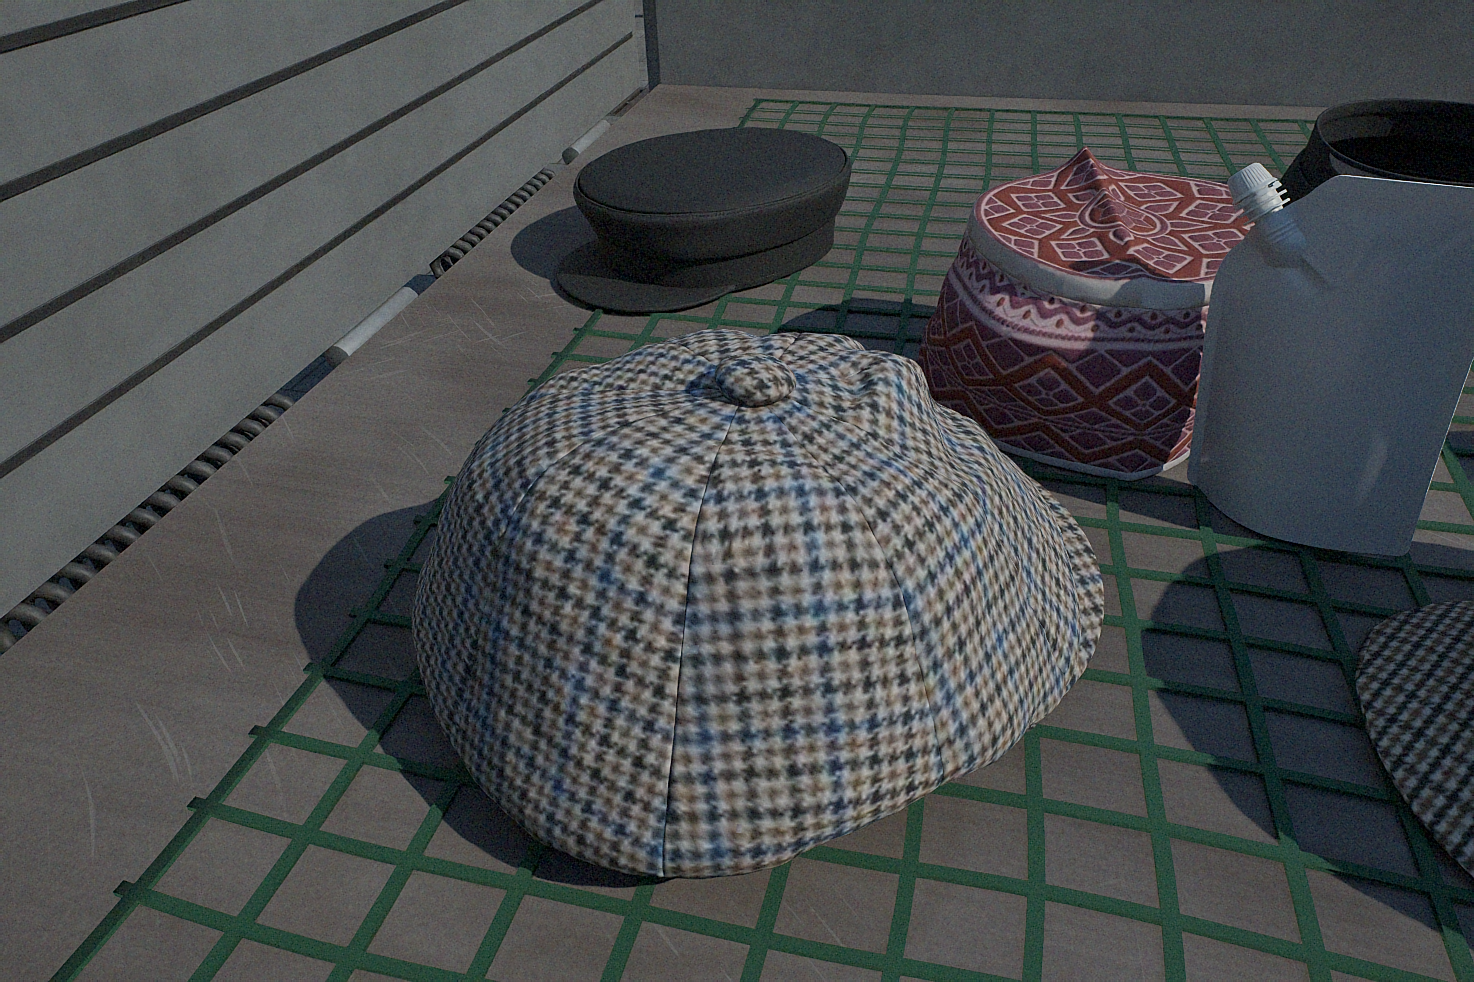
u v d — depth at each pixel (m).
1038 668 0.366
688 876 0.324
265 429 0.611
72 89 0.482
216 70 0.567
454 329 0.714
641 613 0.311
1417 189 0.403
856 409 0.355
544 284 0.772
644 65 3.171
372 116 0.712
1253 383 0.475
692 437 0.332
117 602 0.487
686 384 0.368
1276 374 0.464
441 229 0.820
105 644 0.464
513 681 0.338
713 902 0.351
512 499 0.335
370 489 0.557
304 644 0.460
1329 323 0.441
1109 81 1.116
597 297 0.731
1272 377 0.466
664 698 0.313
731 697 0.308
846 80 1.184
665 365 0.381
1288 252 0.444
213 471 0.590
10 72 0.452
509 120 0.909
